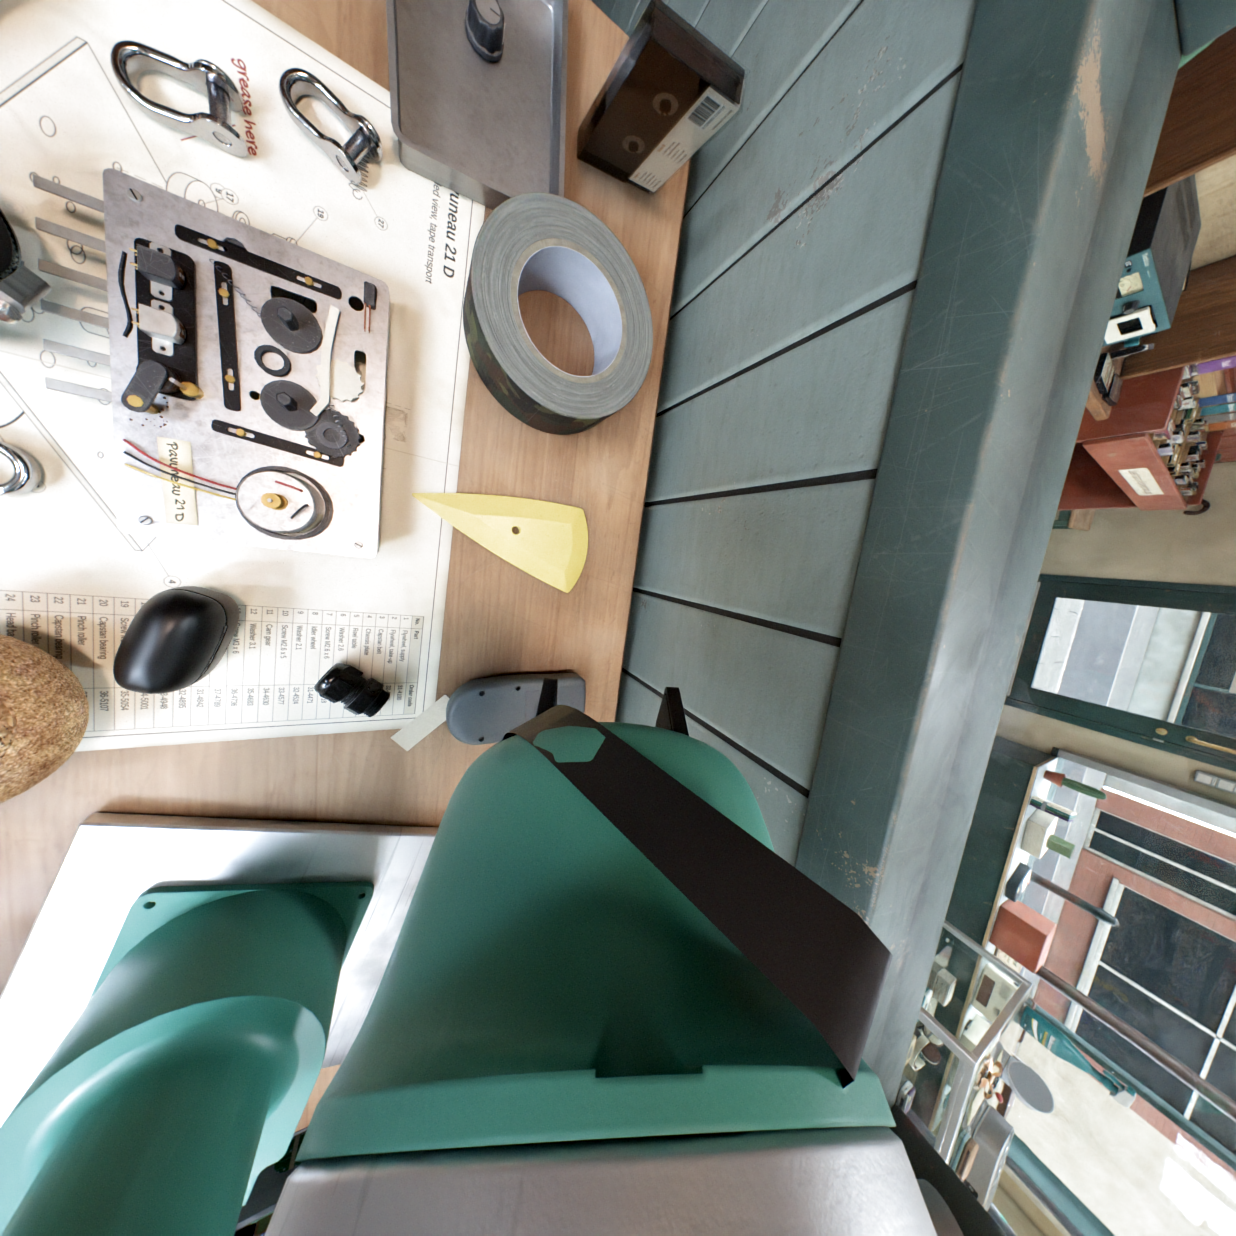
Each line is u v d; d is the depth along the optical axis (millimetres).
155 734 228
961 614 176
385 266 241
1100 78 150
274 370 205
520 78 258
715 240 335
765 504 271
